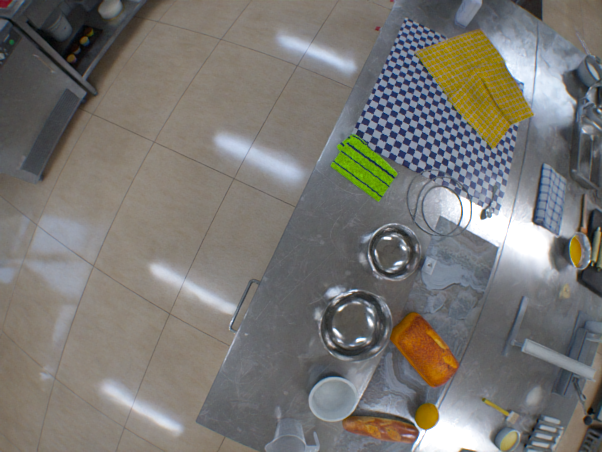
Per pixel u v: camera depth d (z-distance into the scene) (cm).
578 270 87.0
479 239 87.3
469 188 89.6
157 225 169.3
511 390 80.3
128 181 172.5
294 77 185.7
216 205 172.1
